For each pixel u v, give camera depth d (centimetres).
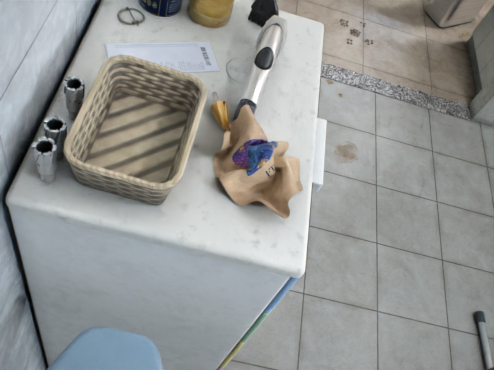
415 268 213.2
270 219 79.8
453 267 218.3
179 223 75.5
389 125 255.6
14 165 75.6
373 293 201.9
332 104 253.6
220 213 78.1
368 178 233.4
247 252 75.7
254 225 78.5
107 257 82.6
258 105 92.1
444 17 307.1
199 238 75.0
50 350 132.4
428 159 249.5
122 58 80.4
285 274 77.4
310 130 92.0
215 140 85.4
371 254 211.6
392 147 247.8
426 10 316.5
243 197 80.3
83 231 76.5
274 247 77.3
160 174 78.6
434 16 312.6
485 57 285.4
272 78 96.7
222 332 103.5
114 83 83.2
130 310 100.7
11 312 95.6
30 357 124.0
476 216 237.3
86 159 76.6
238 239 76.5
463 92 284.6
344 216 218.6
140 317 103.1
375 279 205.6
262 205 80.8
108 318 106.2
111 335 87.1
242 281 82.9
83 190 74.5
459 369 193.4
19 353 111.0
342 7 299.4
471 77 293.9
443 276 214.5
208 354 116.6
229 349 111.6
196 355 118.5
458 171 250.2
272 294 85.3
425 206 232.8
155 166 79.2
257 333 181.7
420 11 317.4
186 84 82.7
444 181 244.2
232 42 99.4
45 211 72.1
